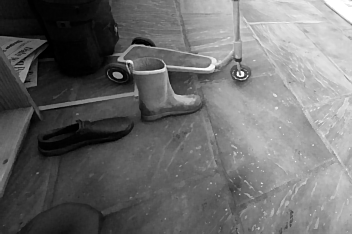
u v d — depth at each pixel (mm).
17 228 458
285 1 2177
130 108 780
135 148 676
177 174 654
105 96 785
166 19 1319
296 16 1940
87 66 803
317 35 1749
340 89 1254
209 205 614
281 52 1394
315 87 1204
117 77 822
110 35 862
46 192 526
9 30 857
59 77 791
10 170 526
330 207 708
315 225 651
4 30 849
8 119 564
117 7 1268
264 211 643
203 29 1350
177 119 804
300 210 675
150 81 662
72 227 406
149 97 700
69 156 601
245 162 750
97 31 813
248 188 683
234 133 830
